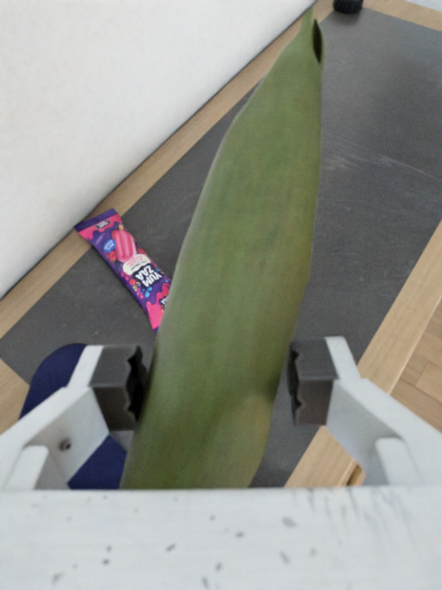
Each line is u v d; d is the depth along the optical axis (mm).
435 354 1309
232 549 51
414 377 1280
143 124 518
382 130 552
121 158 518
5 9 306
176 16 461
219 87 617
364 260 457
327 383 88
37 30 336
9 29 317
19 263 467
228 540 52
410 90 587
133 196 525
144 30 434
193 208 508
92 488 355
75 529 54
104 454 368
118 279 467
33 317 451
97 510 57
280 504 56
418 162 521
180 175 536
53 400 87
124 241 457
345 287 443
